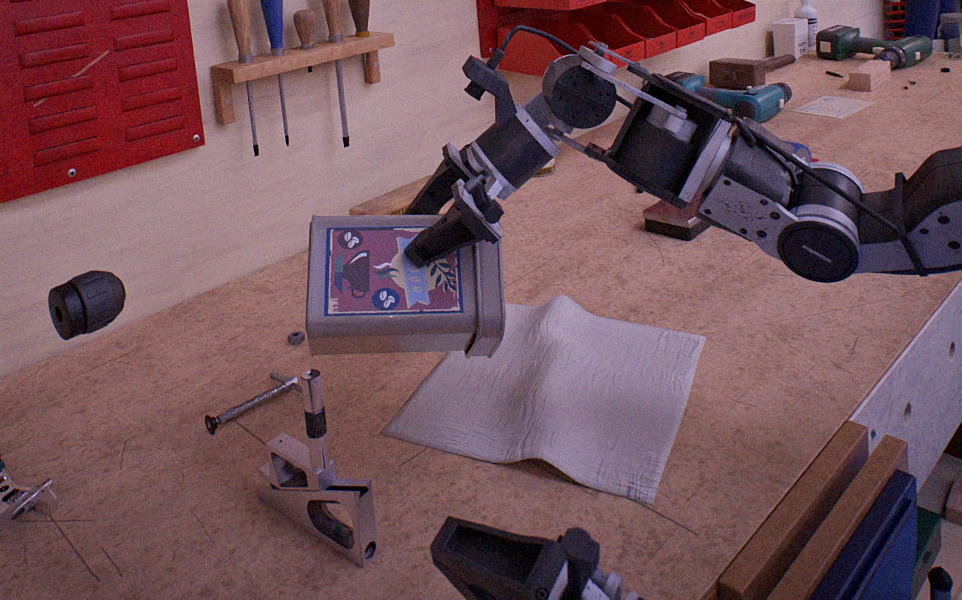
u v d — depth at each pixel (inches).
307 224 48.56
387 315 26.26
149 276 42.04
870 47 81.89
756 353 33.92
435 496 27.38
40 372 37.33
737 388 31.72
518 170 27.53
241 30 43.52
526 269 43.30
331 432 31.21
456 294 26.77
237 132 45.25
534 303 39.65
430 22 54.85
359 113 50.99
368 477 28.57
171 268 42.84
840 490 27.32
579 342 35.59
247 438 31.29
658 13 67.76
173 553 25.90
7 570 25.80
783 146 26.88
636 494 26.62
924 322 35.20
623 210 50.02
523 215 50.60
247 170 45.74
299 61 45.03
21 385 36.38
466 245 26.05
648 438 29.25
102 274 25.73
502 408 31.52
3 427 33.37
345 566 24.79
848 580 23.09
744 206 25.60
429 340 27.37
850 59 83.75
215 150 44.38
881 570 24.04
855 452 28.15
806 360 33.14
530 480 27.73
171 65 41.62
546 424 29.50
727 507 25.79
